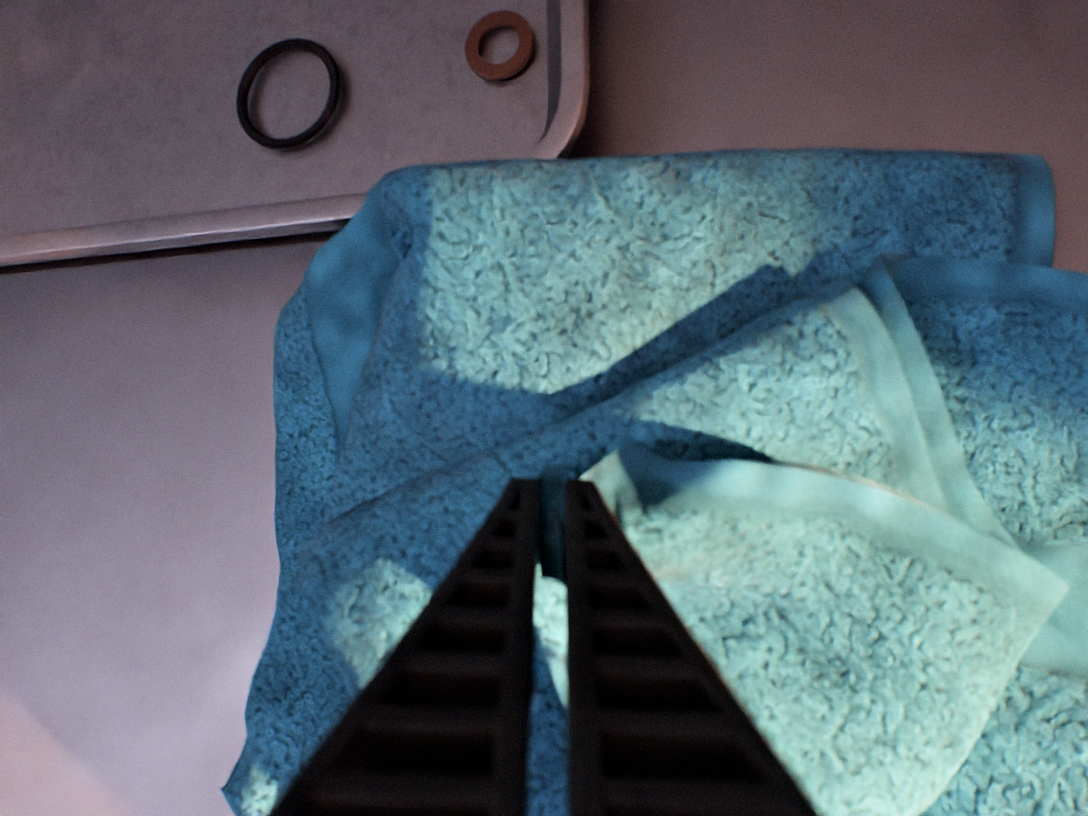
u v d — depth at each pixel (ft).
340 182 0.733
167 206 0.776
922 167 0.556
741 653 0.460
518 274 0.498
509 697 0.250
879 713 0.451
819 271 0.547
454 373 0.511
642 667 0.266
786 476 0.424
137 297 0.778
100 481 0.763
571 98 0.585
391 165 0.722
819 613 0.460
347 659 0.492
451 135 0.711
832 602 0.458
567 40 0.592
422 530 0.489
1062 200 0.588
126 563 0.745
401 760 0.243
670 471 0.429
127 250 0.754
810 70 0.645
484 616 0.293
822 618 0.460
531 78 0.699
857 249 0.550
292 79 0.759
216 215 0.649
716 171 0.534
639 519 0.420
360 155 0.731
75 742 0.735
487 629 0.292
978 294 0.542
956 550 0.451
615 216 0.511
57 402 0.786
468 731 0.239
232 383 0.741
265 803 0.573
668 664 0.267
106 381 0.775
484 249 0.499
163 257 0.776
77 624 0.750
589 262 0.502
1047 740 0.500
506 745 0.230
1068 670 0.523
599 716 0.243
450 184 0.512
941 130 0.615
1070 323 0.537
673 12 0.679
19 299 0.813
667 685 0.265
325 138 0.742
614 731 0.238
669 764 0.242
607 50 0.690
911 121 0.621
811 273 0.546
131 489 0.754
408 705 0.270
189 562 0.729
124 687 0.730
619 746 0.240
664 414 0.480
